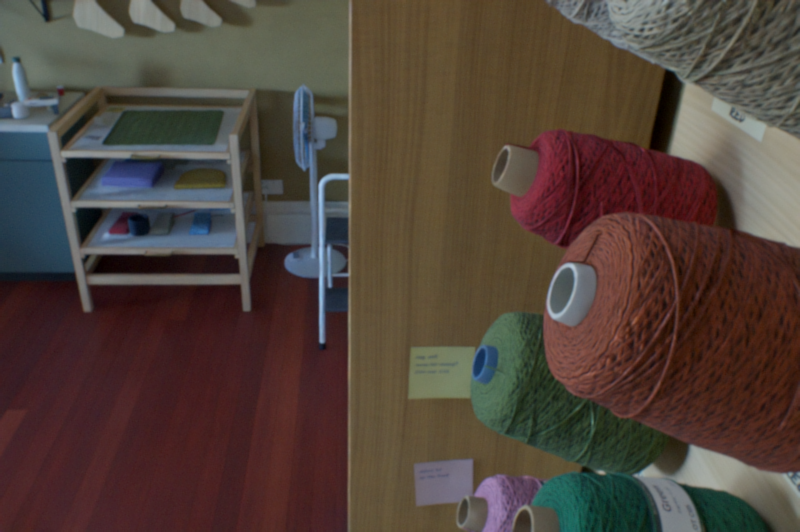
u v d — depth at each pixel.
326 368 3.015
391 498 0.981
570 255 0.440
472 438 0.938
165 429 2.664
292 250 3.898
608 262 0.393
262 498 2.397
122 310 3.335
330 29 3.458
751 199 0.549
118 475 2.461
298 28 3.446
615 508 0.483
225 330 3.226
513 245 0.805
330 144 3.732
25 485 2.408
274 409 2.782
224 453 2.569
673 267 0.370
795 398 0.375
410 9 0.678
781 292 0.378
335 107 3.640
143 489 2.412
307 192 3.851
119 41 3.424
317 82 3.575
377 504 0.985
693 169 0.575
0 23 3.353
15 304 3.345
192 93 3.508
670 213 0.554
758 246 0.401
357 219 0.778
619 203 0.548
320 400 2.837
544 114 0.735
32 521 2.282
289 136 3.698
